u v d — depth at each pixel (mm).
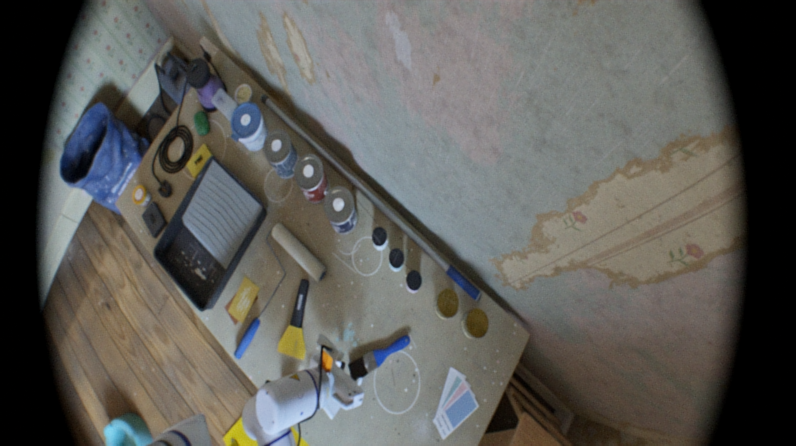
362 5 563
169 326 1900
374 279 1155
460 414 1061
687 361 582
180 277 1141
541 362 1389
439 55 522
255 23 958
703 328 484
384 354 1089
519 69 430
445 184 838
